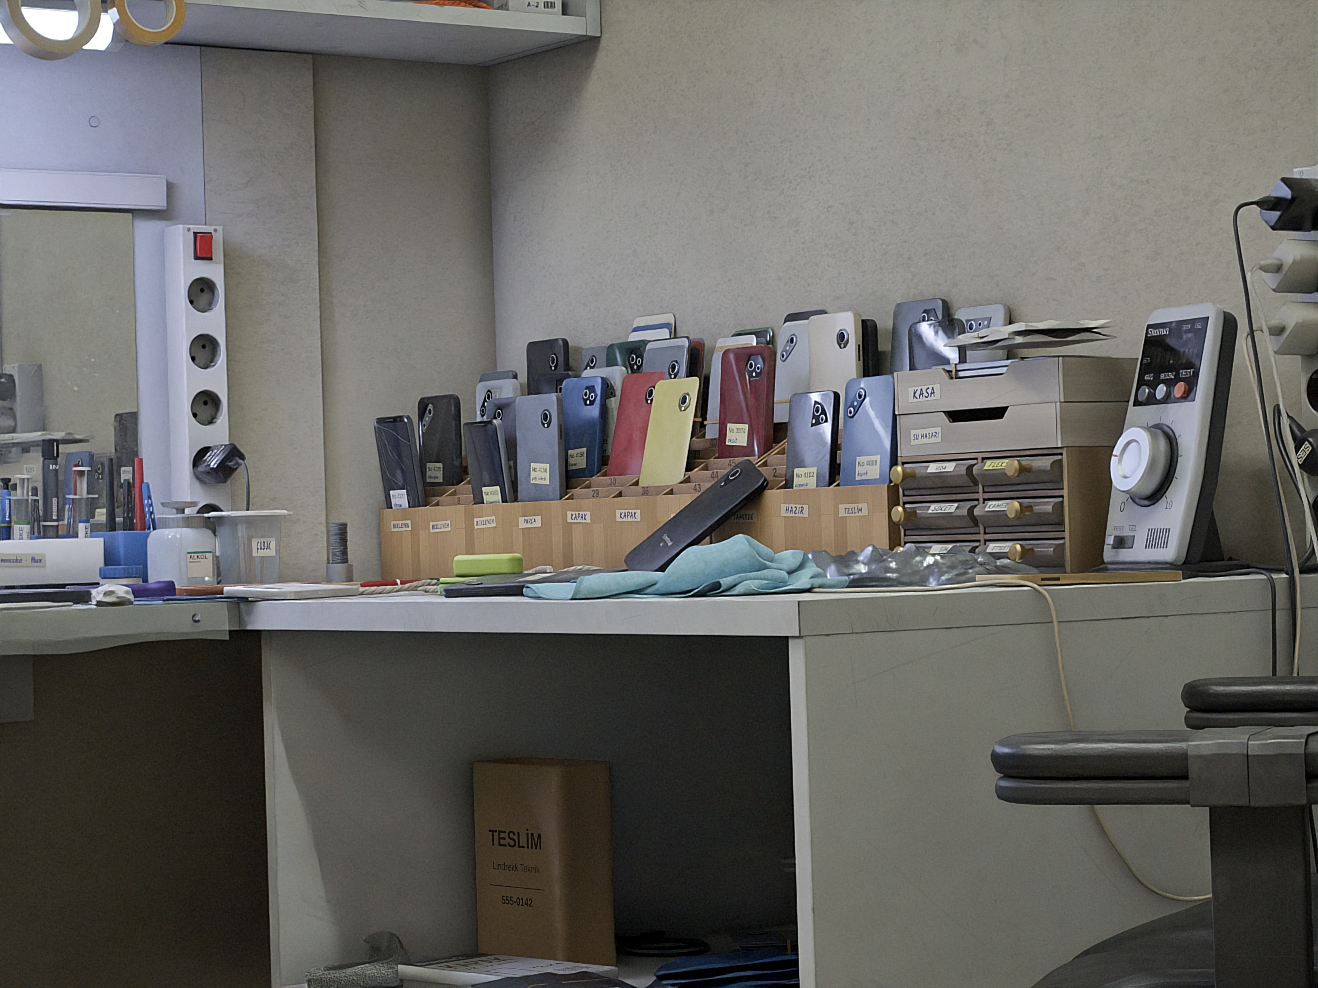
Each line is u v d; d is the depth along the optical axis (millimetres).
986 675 2297
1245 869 1715
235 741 3483
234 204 3489
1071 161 2890
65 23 3151
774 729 3200
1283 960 1708
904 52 3081
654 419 3243
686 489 3141
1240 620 2449
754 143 3281
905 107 3081
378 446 3573
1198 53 2756
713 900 3149
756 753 3186
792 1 3224
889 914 2238
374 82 3611
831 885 2208
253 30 3392
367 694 2928
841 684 2219
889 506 2848
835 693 2216
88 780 3380
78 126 3384
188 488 3403
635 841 3097
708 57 3344
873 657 2237
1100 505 2681
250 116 3504
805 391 3187
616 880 3083
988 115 2982
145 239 3425
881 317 3117
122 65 3416
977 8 2992
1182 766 1694
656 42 3421
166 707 3436
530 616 2479
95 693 3388
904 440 2829
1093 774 1711
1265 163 2693
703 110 3353
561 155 3576
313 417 3539
